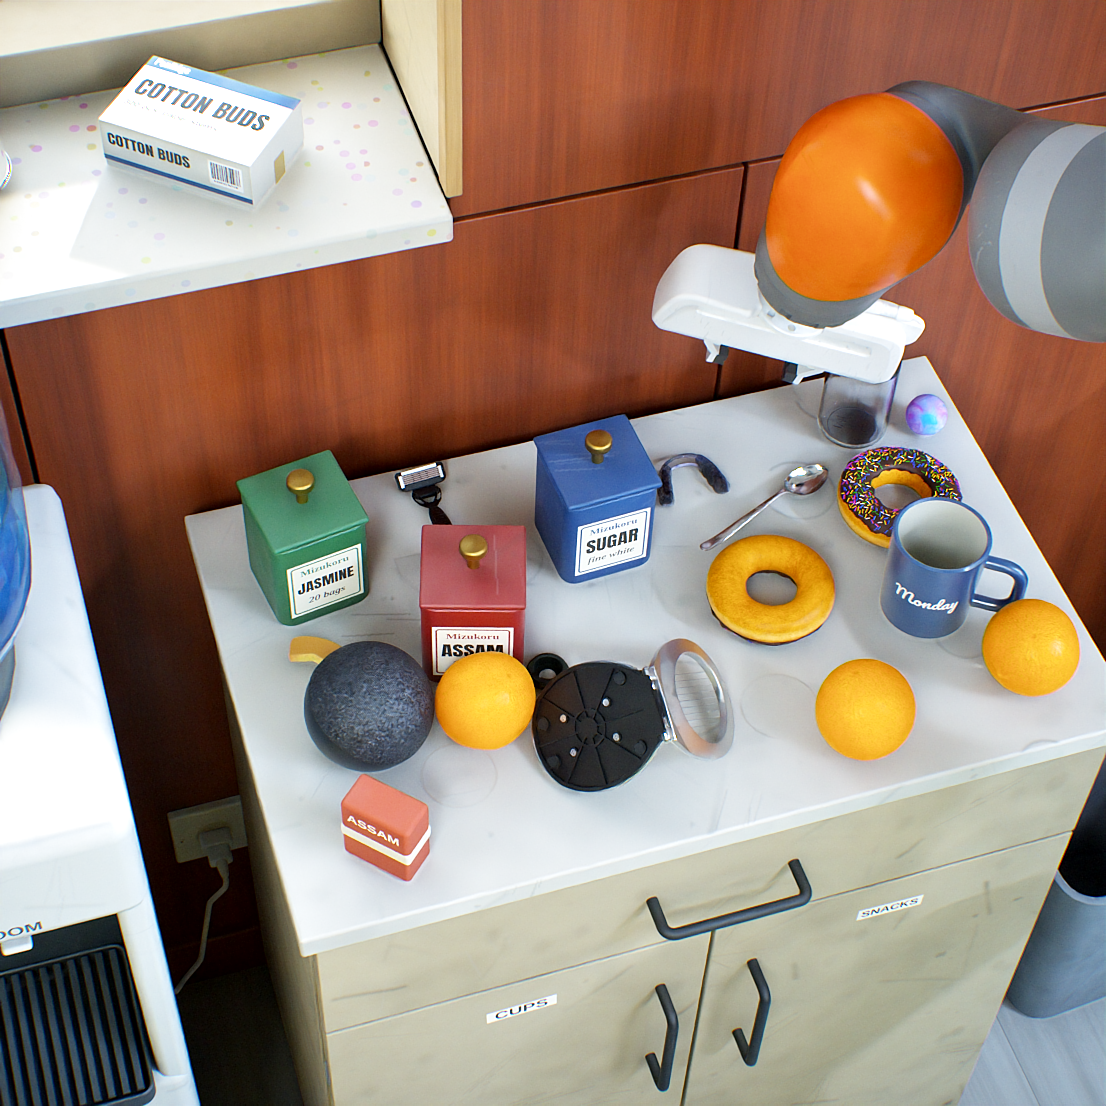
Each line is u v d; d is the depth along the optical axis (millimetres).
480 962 1663
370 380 1764
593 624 1720
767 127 1684
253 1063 2355
